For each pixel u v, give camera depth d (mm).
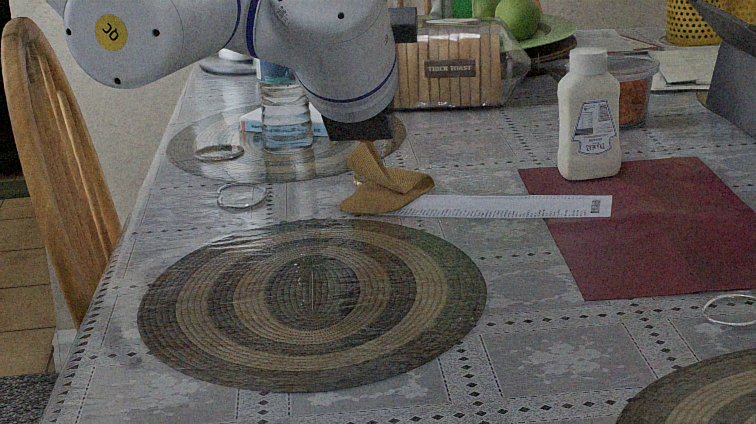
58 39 2669
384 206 1421
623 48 2145
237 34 1172
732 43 1682
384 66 1213
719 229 1299
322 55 1148
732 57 1690
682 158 1539
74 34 1057
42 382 2829
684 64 1977
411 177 1487
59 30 2664
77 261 1605
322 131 1721
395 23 1337
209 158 1645
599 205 1391
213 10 1106
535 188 1463
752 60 1626
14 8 2640
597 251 1260
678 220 1330
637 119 1710
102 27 1047
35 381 2834
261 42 1178
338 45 1132
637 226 1320
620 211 1368
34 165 1461
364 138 1361
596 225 1330
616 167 1482
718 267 1201
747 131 1614
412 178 1485
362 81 1203
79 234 1695
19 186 4296
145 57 1043
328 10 1111
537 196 1433
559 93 1458
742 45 1623
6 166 4446
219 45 1149
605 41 2212
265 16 1163
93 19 1047
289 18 1116
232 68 2141
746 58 1646
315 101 1260
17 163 4445
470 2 2091
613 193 1428
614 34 2274
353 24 1113
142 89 2721
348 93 1216
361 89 1216
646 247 1262
